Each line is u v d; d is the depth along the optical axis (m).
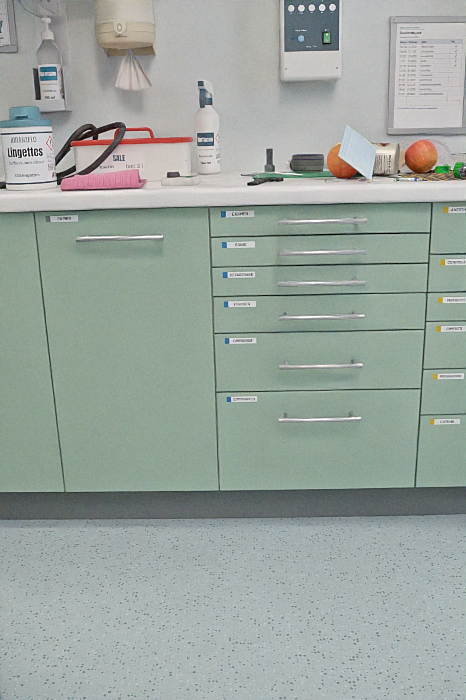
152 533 1.803
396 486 1.755
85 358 1.668
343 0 1.918
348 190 1.504
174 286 1.609
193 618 1.481
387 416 1.697
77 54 1.977
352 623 1.451
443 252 1.571
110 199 1.521
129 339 1.651
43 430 1.728
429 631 1.419
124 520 1.867
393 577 1.597
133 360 1.666
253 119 2.023
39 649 1.397
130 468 1.755
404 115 2.003
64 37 1.960
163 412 1.706
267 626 1.451
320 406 1.693
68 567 1.667
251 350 1.652
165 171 1.753
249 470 1.750
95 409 1.708
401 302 1.609
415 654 1.357
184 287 1.609
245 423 1.711
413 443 1.718
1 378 1.688
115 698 1.270
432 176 1.675
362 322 1.625
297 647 1.388
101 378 1.682
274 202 1.516
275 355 1.655
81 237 1.539
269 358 1.658
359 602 1.516
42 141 1.594
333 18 1.847
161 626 1.459
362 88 1.989
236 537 1.776
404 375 1.663
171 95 2.007
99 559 1.697
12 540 1.783
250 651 1.381
